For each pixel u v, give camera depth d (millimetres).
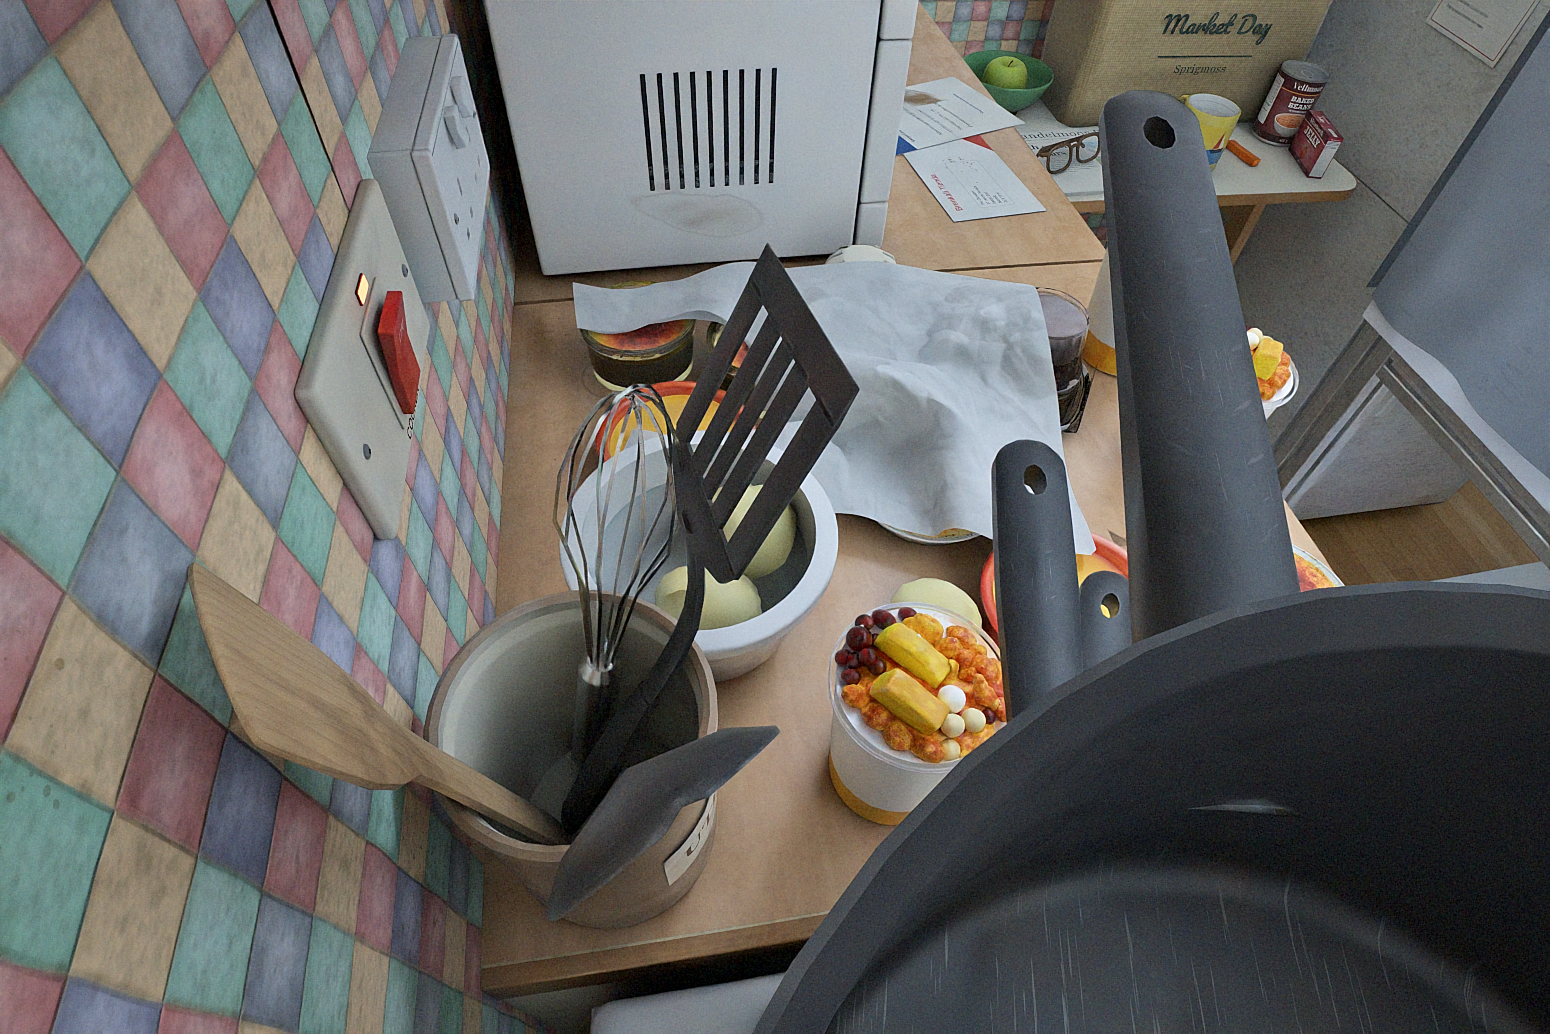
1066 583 285
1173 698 95
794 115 656
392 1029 287
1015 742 83
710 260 753
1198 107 1206
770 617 425
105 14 183
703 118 646
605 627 377
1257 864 166
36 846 140
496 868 432
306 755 184
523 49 583
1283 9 1182
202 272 219
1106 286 647
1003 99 1258
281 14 284
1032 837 136
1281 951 160
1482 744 115
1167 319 190
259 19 267
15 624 142
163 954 171
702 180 688
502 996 416
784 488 236
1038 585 284
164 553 190
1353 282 1331
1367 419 1448
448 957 358
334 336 291
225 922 196
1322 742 122
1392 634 98
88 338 170
